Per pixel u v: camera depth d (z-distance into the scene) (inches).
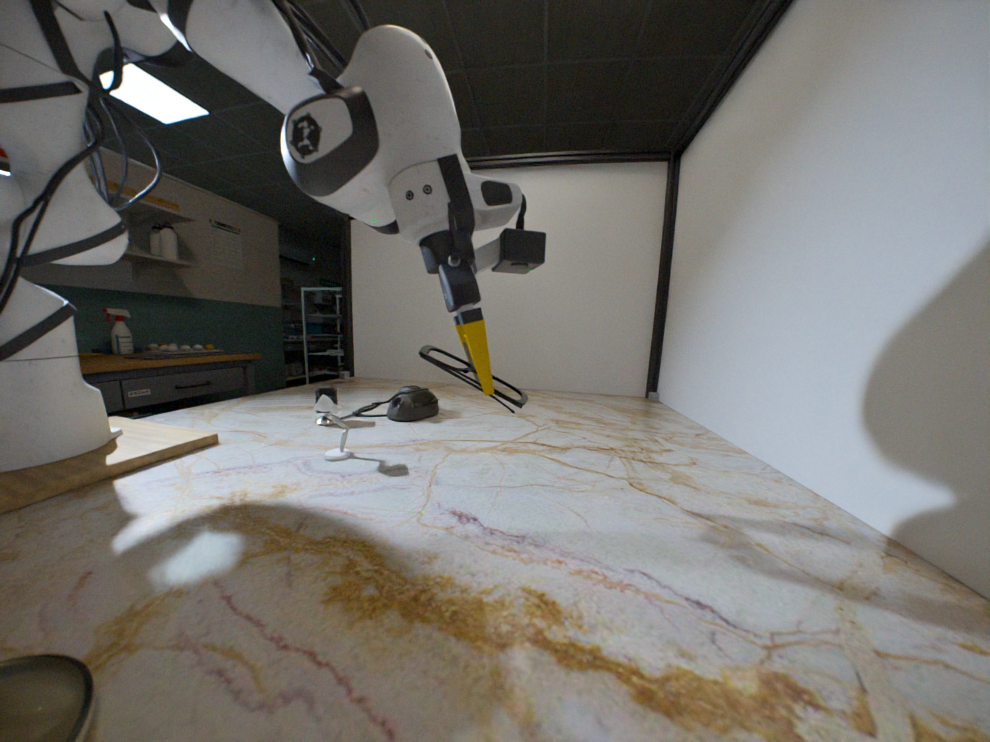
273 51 10.86
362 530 10.84
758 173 20.19
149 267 53.80
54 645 5.61
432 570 9.13
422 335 44.69
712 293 26.22
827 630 7.14
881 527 11.21
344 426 17.05
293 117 9.01
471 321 10.06
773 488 15.11
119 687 5.13
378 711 5.41
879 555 9.88
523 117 92.24
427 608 7.79
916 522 9.94
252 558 9.06
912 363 10.53
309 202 160.58
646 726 5.30
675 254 34.84
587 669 6.38
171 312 62.26
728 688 5.92
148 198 51.04
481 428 23.76
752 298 20.70
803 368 15.98
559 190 38.11
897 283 11.15
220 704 5.19
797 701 5.57
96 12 9.50
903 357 10.87
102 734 4.35
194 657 5.97
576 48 67.13
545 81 77.56
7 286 10.95
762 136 19.68
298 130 9.12
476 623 7.43
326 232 210.06
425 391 26.37
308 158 9.31
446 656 6.57
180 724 4.76
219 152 110.22
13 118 9.67
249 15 9.64
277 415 24.73
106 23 10.04
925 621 7.12
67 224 12.74
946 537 8.93
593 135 99.15
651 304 38.13
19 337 11.45
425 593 8.27
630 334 39.18
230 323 76.13
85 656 5.55
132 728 4.55
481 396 36.32
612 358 40.07
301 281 216.53
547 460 18.01
